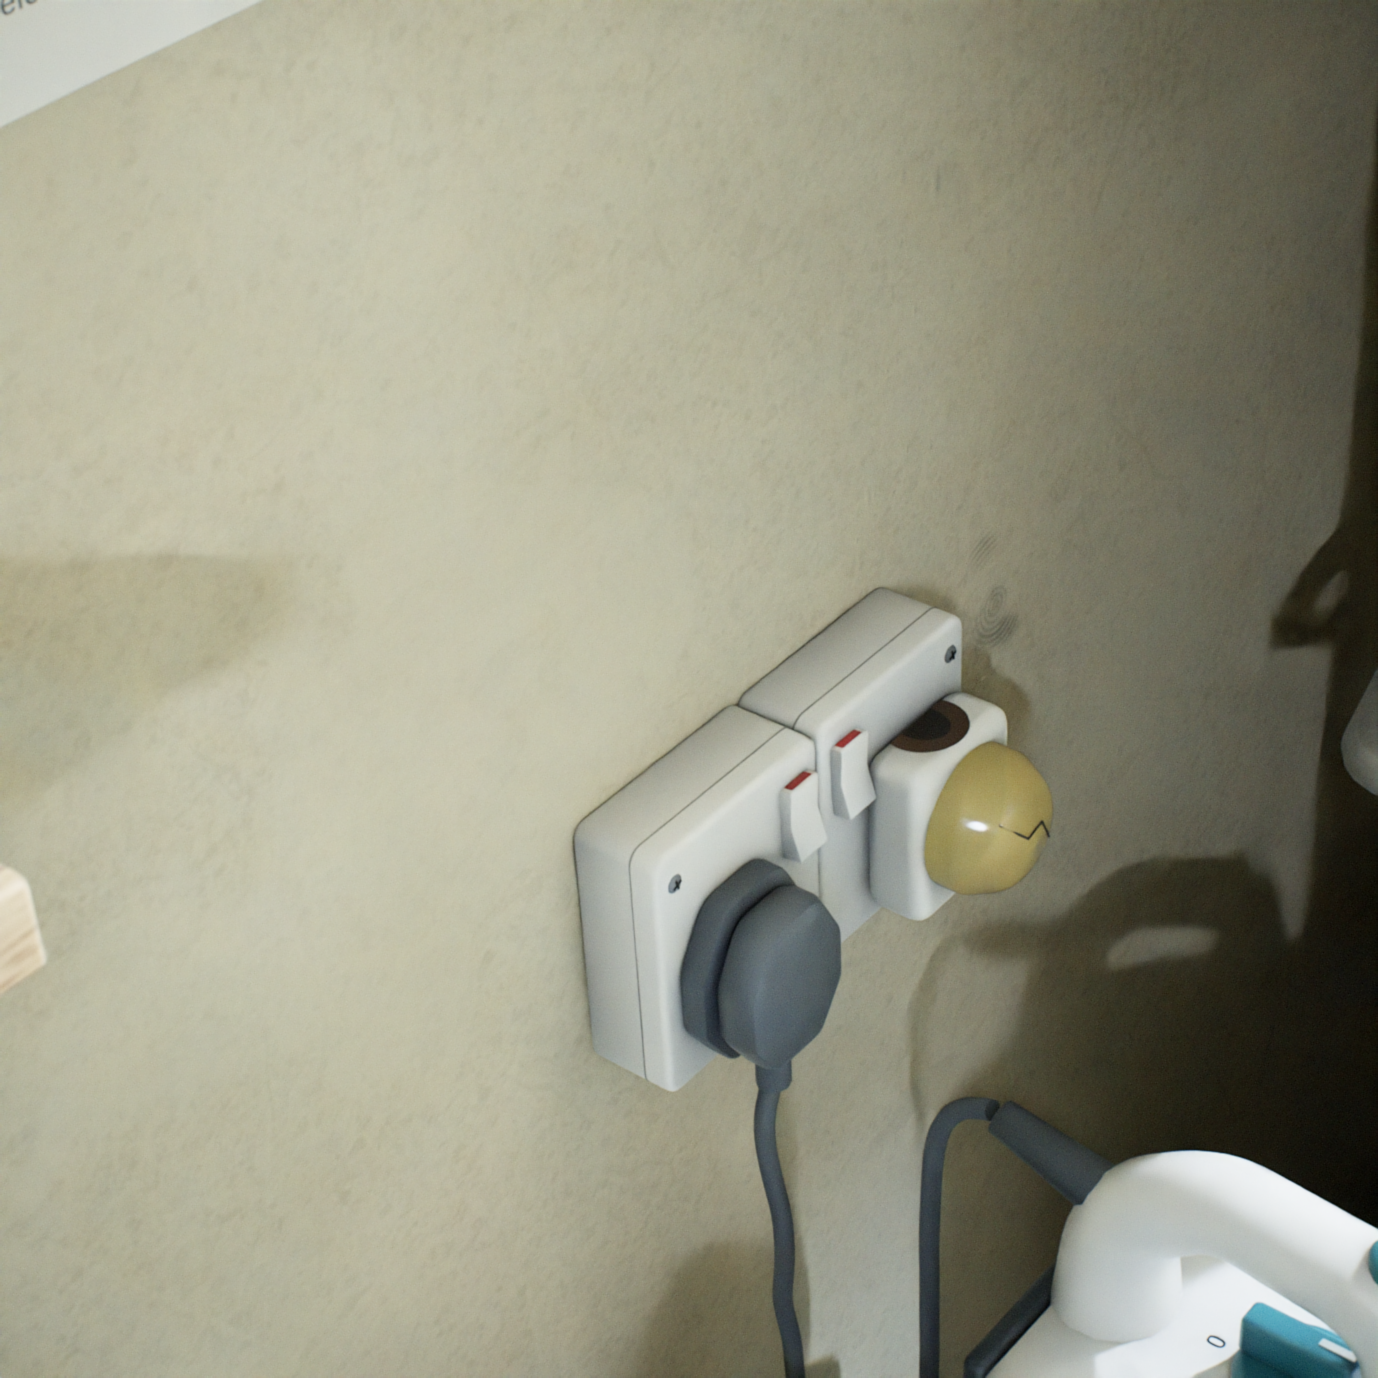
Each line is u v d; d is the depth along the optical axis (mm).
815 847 859
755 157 784
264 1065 748
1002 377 929
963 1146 1103
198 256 633
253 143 635
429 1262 839
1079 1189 835
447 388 715
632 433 782
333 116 651
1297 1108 1392
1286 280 1073
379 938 768
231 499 668
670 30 736
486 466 738
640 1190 921
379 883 761
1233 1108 1322
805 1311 1044
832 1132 1013
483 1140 840
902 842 881
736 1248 986
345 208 665
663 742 845
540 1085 854
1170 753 1132
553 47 703
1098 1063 1179
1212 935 1230
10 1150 681
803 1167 1004
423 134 677
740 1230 984
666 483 802
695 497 816
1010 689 1006
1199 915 1211
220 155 628
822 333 839
